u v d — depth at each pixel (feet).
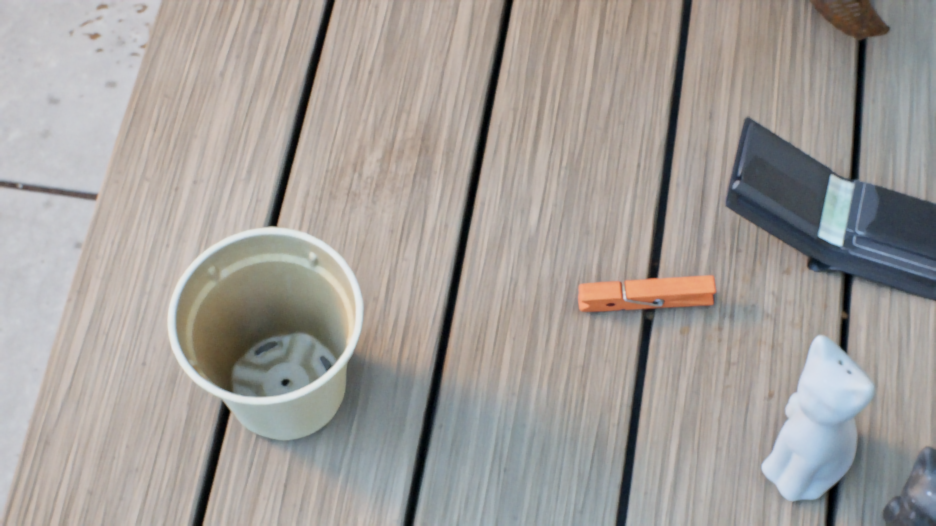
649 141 3.061
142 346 2.879
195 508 2.739
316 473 2.763
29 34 5.420
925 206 2.952
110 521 2.727
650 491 2.738
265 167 3.047
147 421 2.811
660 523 2.711
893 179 3.015
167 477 2.763
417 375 2.845
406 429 2.798
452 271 2.945
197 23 3.206
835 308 2.892
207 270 2.665
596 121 3.083
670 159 3.157
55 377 2.853
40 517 2.731
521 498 2.736
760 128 2.901
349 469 2.765
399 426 2.801
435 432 2.796
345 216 2.995
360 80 3.135
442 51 3.164
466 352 2.864
